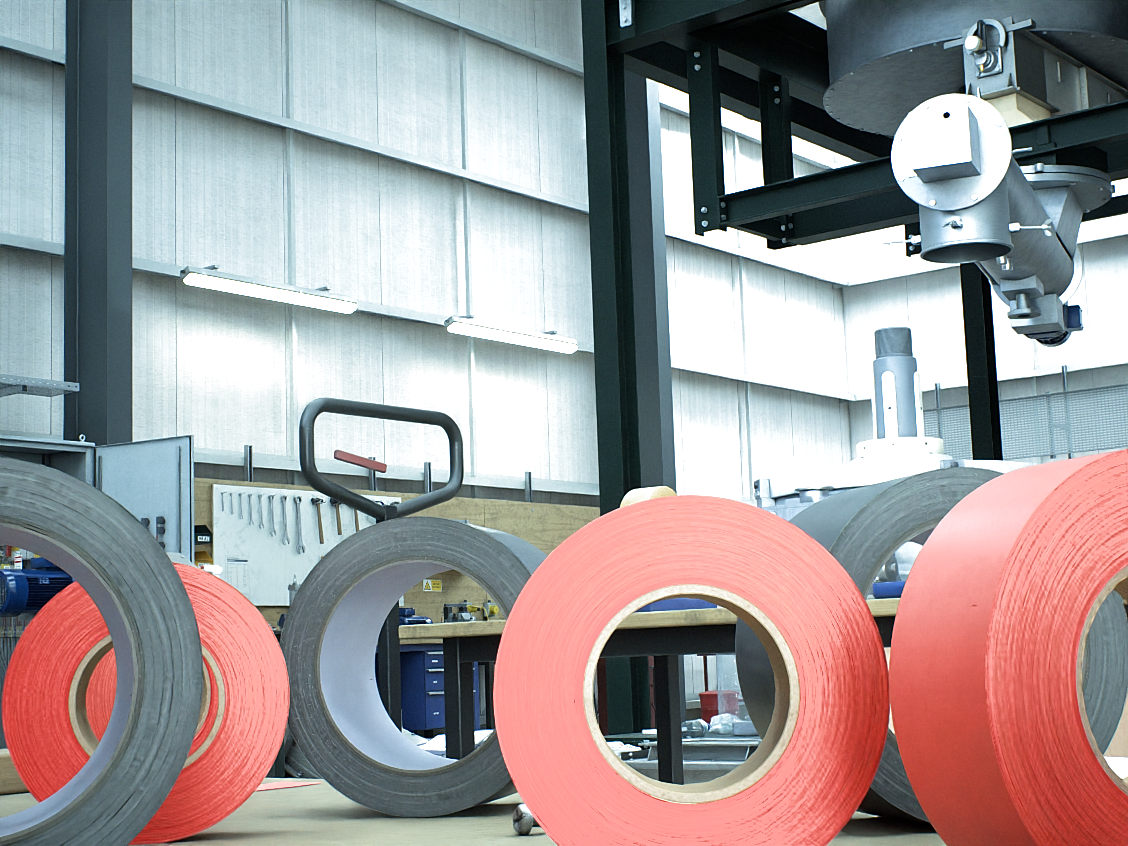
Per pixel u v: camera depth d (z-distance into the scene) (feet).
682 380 54.552
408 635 9.008
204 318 39.892
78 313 36.317
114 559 1.434
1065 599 1.084
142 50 39.378
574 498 49.673
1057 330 27.286
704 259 56.306
